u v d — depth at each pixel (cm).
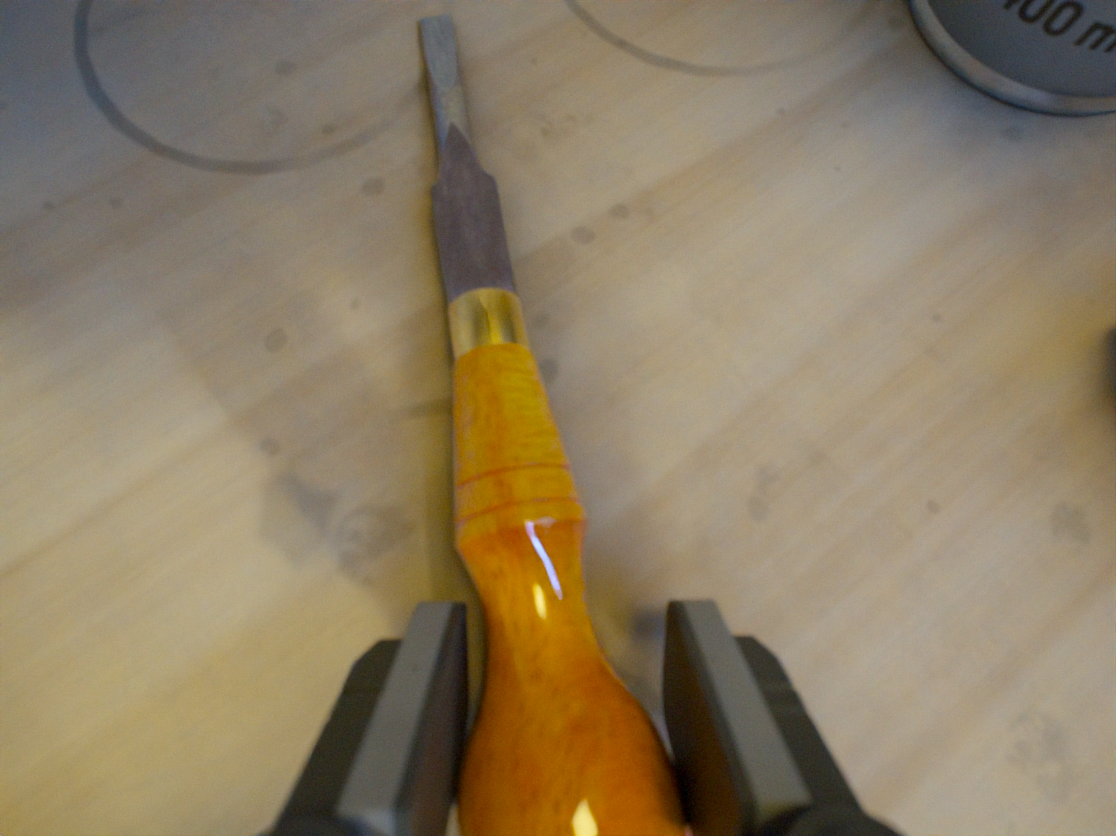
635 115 13.2
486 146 13.0
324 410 11.4
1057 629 10.6
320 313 11.9
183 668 10.2
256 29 13.6
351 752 6.6
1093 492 11.3
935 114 13.4
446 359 11.7
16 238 12.2
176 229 12.3
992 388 11.8
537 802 7.1
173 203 12.4
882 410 11.6
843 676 10.4
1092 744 10.2
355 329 11.8
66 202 12.4
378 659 8.1
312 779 6.3
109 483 10.9
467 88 13.3
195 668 10.2
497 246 11.3
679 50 13.7
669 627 9.1
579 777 7.2
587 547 10.8
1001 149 13.2
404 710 6.7
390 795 5.7
